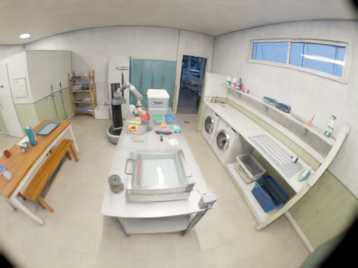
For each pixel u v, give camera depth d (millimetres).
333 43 462
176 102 4244
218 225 1120
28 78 1496
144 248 843
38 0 704
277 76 1529
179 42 3454
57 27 2051
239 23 1922
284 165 975
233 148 1956
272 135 1657
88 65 3299
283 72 1394
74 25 2287
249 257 605
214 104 2932
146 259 719
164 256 771
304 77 1022
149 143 1359
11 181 511
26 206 728
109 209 610
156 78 3393
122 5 1681
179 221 1062
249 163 1959
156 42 3370
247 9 1271
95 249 694
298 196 598
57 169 1584
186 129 3504
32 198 665
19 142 1016
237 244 815
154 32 3232
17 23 917
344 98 450
